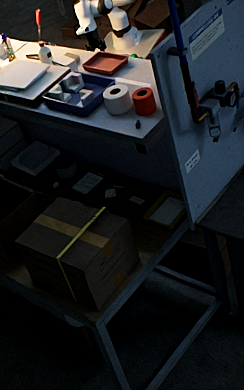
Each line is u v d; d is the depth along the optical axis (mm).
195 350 3052
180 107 2085
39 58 3266
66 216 2495
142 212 2714
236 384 2852
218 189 2397
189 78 1981
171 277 3253
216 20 2108
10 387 3220
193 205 2297
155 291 3409
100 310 2370
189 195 2260
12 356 3370
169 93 2022
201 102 2141
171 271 3254
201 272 3393
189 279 3177
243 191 2397
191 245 3292
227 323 3114
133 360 3117
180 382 2946
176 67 2014
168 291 3381
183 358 3039
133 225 2669
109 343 2431
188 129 2151
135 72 2875
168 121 2061
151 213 2682
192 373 2963
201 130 2210
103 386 3057
